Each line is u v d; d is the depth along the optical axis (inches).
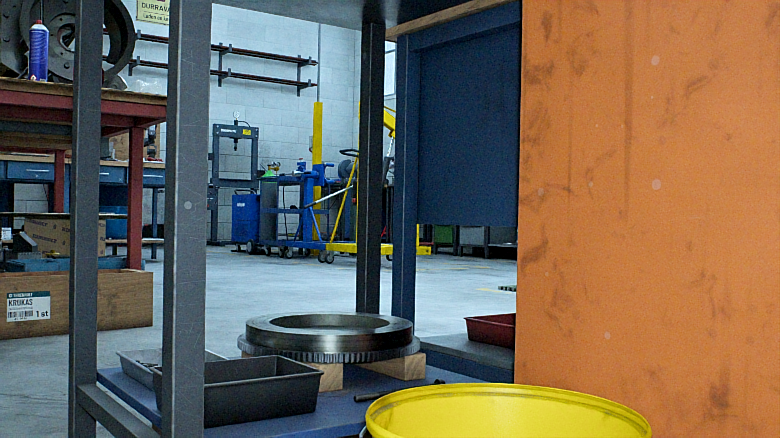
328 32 468.70
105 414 43.91
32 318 102.15
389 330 50.27
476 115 60.14
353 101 480.92
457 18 60.00
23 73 108.37
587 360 38.73
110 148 258.19
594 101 38.57
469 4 58.00
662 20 35.27
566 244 40.00
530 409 33.29
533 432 33.14
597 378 38.18
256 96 441.03
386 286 191.58
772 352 30.74
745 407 31.66
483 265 287.55
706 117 33.37
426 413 32.77
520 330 42.70
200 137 34.41
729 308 32.36
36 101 99.14
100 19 50.46
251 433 37.60
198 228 34.44
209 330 112.75
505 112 57.43
